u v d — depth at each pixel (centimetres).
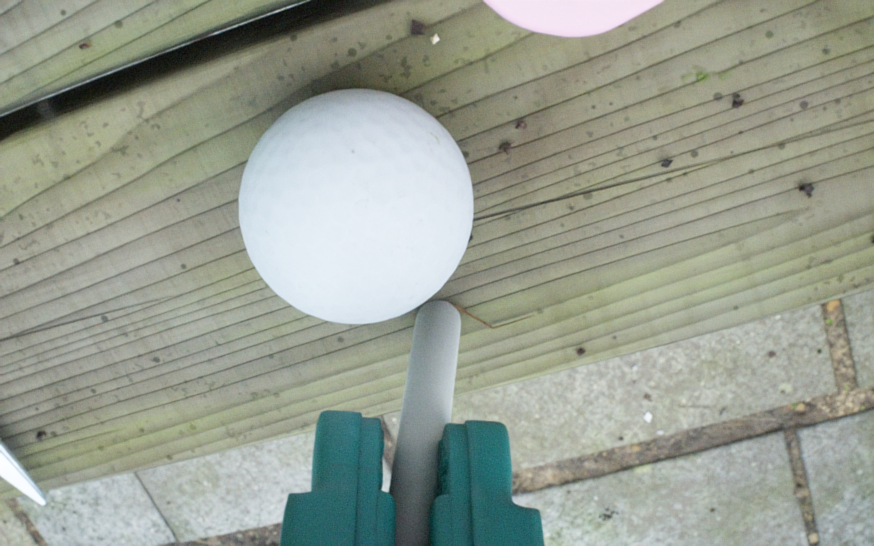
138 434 27.8
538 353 25.6
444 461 19.2
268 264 20.6
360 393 26.6
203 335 26.2
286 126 20.5
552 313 25.1
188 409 27.3
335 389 26.6
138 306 25.9
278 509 133.7
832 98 22.0
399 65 22.5
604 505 129.4
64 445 28.3
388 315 21.1
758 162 22.9
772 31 21.5
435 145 20.4
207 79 23.0
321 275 20.0
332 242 19.7
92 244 25.2
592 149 23.1
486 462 19.1
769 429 123.0
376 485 18.4
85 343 26.6
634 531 131.1
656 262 24.3
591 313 25.0
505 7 15.4
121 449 28.1
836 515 127.9
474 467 18.9
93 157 24.1
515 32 22.0
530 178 23.5
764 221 23.5
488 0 15.4
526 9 15.4
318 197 19.6
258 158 20.6
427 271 20.5
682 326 25.0
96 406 27.5
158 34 22.6
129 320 26.1
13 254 25.5
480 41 22.2
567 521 131.0
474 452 19.2
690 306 24.7
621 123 22.8
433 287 21.0
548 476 128.6
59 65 23.1
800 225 23.5
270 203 20.0
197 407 27.2
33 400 27.6
